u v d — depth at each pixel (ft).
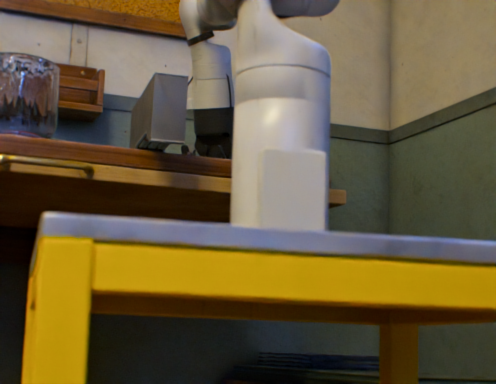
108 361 6.150
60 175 4.026
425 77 6.761
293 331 6.662
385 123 7.189
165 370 6.281
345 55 7.146
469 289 2.210
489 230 5.868
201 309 3.343
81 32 6.395
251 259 2.091
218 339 6.448
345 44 7.160
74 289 1.981
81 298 1.981
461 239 6.148
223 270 2.072
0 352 5.909
